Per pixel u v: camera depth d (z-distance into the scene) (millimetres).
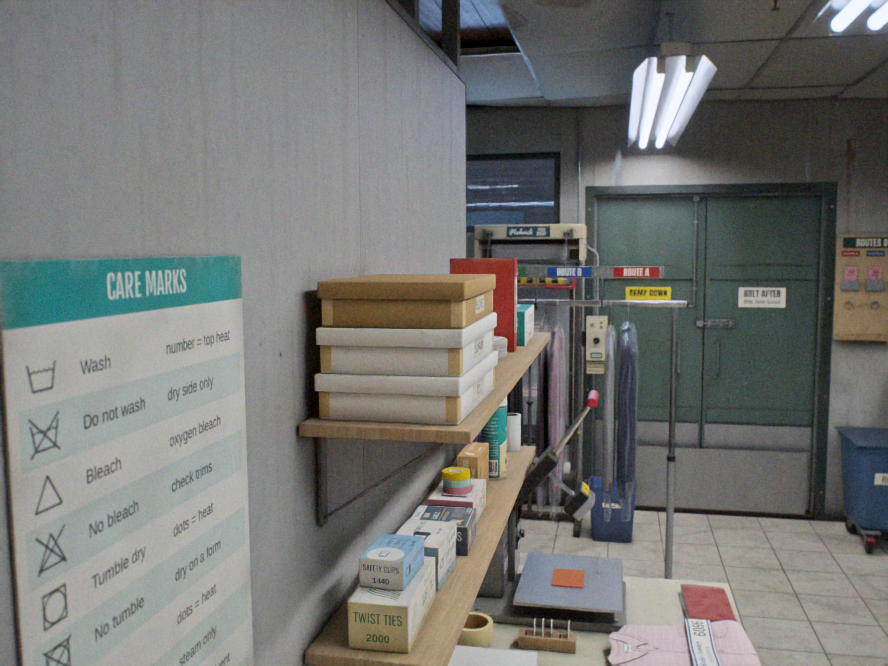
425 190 1841
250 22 959
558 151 5594
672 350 3649
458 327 1095
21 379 591
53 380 625
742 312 5499
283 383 1072
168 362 787
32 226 606
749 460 5514
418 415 1107
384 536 1284
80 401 657
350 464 1348
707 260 5517
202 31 849
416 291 1097
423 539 1280
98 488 682
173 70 795
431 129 1891
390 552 1216
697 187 5410
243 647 954
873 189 5186
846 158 5203
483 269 1859
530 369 5437
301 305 1129
